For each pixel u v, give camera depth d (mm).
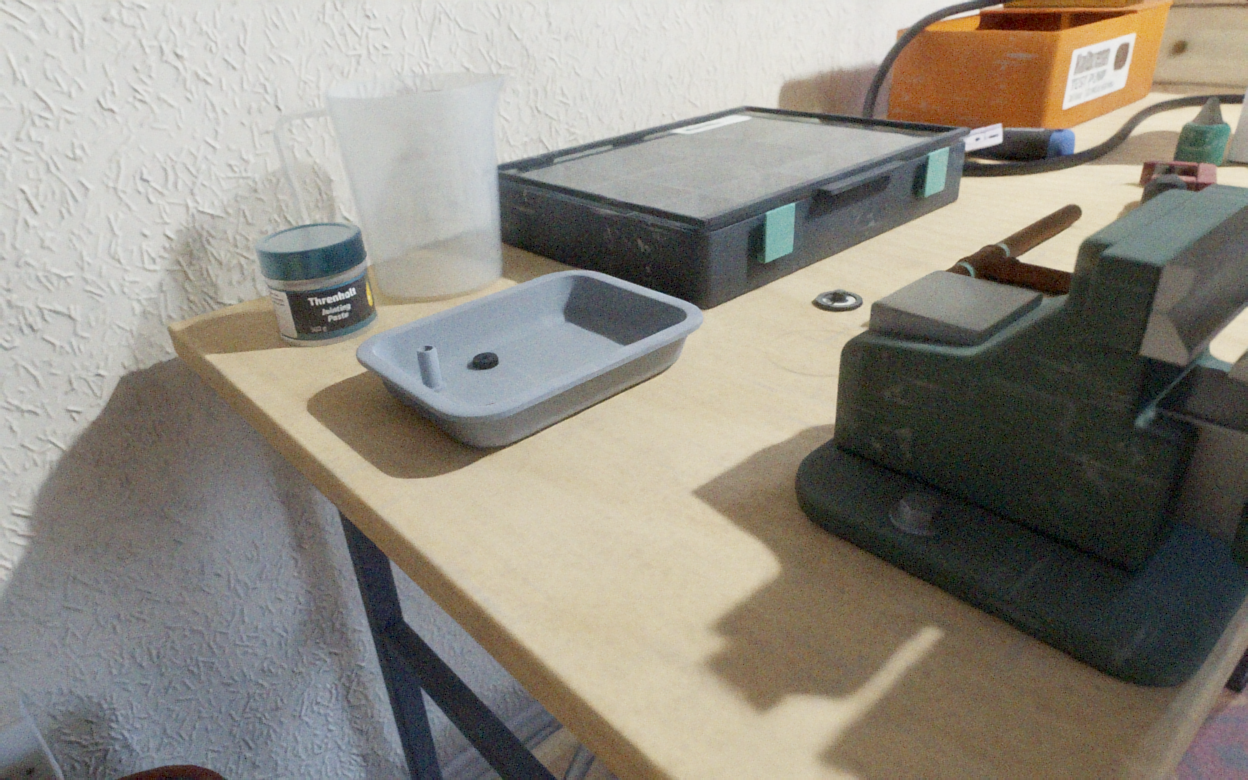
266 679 783
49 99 530
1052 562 293
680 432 413
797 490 351
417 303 596
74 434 603
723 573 318
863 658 277
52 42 522
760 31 945
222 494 694
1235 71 2349
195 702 740
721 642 287
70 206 556
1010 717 252
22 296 555
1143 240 250
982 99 935
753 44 944
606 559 330
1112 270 242
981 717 253
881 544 315
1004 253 571
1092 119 995
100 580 650
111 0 535
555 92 786
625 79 837
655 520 351
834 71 1059
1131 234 256
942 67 956
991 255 562
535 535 347
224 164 612
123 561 657
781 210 550
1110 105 1007
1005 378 293
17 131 524
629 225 571
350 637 833
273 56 610
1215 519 273
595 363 419
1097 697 257
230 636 742
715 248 531
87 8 528
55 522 614
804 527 340
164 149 583
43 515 607
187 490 673
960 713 255
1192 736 262
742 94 959
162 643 701
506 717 1039
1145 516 273
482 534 350
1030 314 328
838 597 303
